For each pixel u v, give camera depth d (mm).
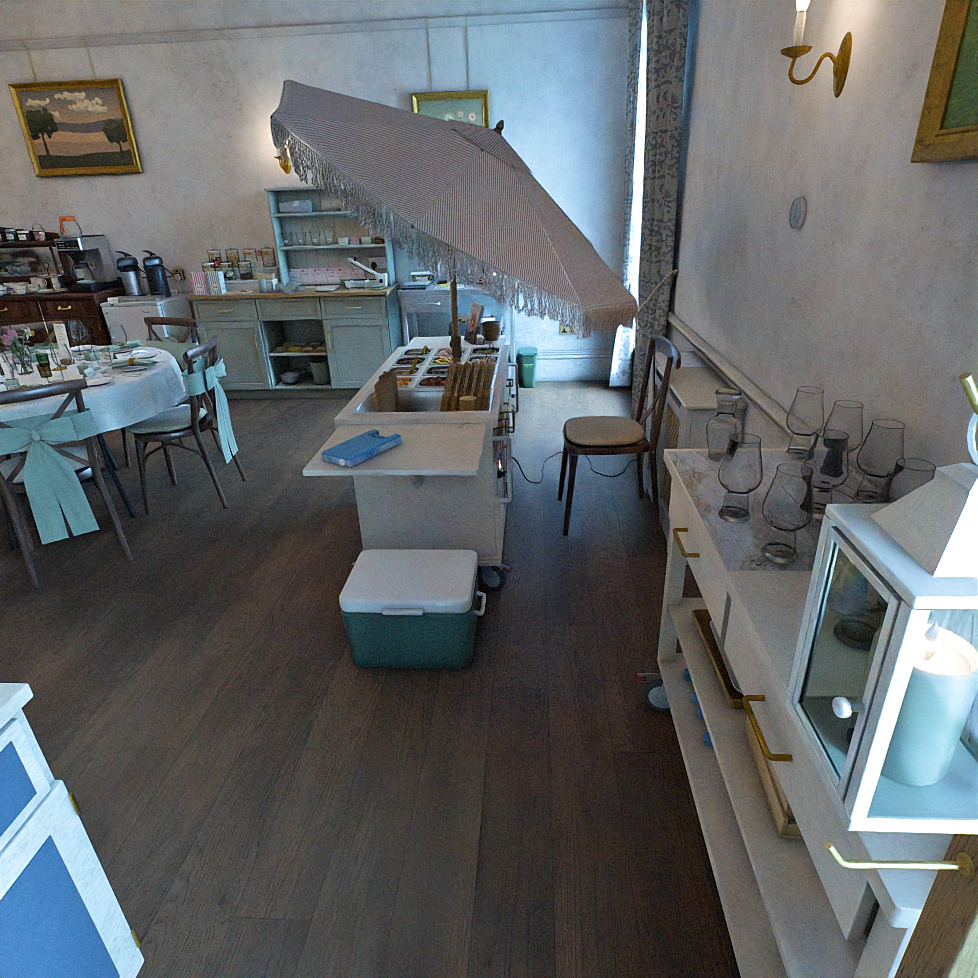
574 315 2073
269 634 2459
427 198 1925
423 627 2161
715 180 2895
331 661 2303
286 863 1604
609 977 1348
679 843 1619
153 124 4986
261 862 1609
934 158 1239
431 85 4757
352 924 1464
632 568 2803
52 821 1068
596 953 1391
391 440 2075
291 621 2531
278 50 4722
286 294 4968
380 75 4750
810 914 1072
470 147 2228
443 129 2244
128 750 1956
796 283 2003
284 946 1425
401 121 2230
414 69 4720
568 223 2450
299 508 3463
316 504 3501
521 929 1442
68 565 2988
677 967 1361
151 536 3224
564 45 4600
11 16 4735
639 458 3325
